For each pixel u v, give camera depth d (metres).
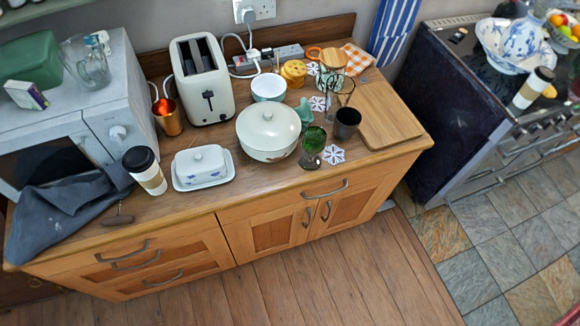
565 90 1.128
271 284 1.588
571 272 1.599
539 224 1.778
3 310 1.345
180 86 0.858
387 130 0.980
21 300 1.330
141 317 1.478
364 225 1.775
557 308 1.488
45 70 0.676
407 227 1.771
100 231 0.798
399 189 1.911
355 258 1.669
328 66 0.993
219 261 1.329
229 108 0.969
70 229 0.768
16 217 0.757
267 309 1.519
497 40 1.223
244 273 1.616
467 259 1.665
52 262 0.824
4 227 0.874
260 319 1.493
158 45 1.043
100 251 0.866
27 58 0.659
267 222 1.146
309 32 1.195
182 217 0.827
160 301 1.526
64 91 0.716
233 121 1.016
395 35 1.283
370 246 1.707
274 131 0.833
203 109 0.928
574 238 1.720
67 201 0.761
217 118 0.980
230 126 1.004
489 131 1.151
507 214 1.820
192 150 0.861
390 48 1.312
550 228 1.764
